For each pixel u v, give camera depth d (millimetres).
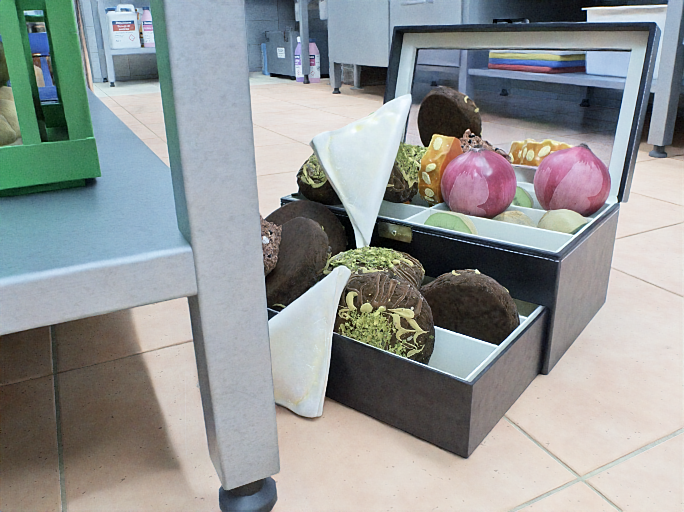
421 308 472
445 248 572
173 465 446
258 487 397
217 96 294
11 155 410
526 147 693
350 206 597
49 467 445
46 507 406
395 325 469
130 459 453
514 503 400
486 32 744
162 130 1998
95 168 438
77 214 379
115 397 532
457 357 494
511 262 532
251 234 326
